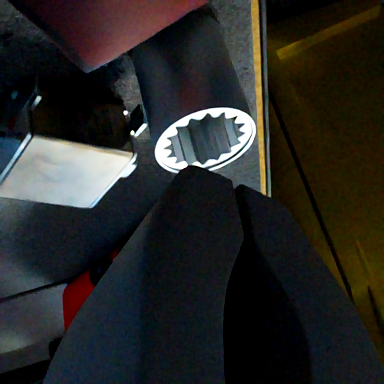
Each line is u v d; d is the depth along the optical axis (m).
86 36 0.157
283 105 1.249
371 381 0.128
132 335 0.110
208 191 0.151
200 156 0.237
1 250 0.349
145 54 0.225
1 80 0.234
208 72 0.212
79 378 0.133
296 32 1.336
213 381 0.106
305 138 1.205
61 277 0.402
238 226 0.145
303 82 1.311
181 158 0.230
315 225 1.114
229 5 0.231
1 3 0.203
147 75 0.222
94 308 0.146
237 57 0.258
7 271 0.374
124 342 0.113
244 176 0.348
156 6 0.154
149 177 0.322
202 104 0.204
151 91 0.218
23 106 0.227
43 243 0.355
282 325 0.134
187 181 0.149
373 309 1.057
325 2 1.400
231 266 0.130
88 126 0.241
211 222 0.140
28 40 0.220
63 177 0.249
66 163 0.241
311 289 0.141
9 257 0.359
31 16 0.148
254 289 0.144
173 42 0.219
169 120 0.207
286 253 0.147
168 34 0.221
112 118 0.253
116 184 0.320
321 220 1.128
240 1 0.231
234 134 0.231
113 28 0.157
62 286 0.414
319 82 1.305
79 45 0.159
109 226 0.358
